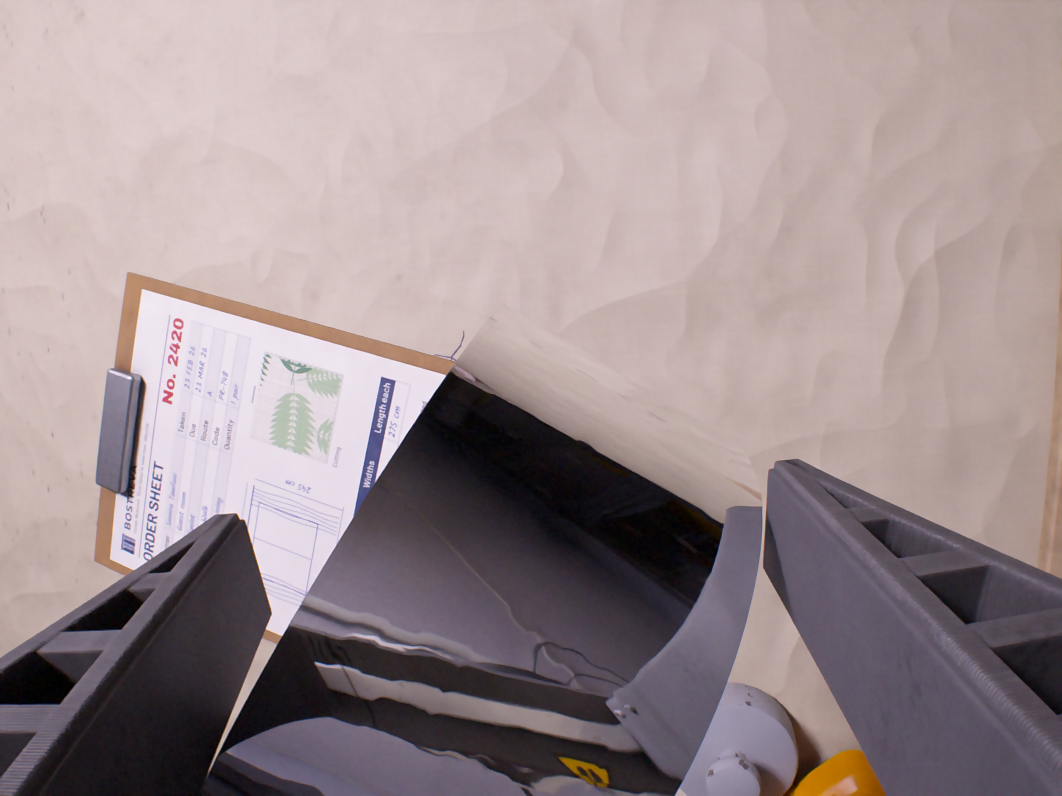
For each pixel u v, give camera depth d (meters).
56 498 0.510
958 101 0.327
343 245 0.423
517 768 0.078
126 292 0.463
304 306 0.434
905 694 0.064
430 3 0.392
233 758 0.080
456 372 0.094
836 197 0.348
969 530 0.347
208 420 0.455
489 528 0.084
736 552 0.093
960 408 0.342
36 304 0.495
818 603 0.085
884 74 0.335
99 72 0.458
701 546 0.092
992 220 0.329
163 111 0.447
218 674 0.086
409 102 0.402
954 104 0.328
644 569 0.087
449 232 0.404
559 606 0.082
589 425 0.098
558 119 0.381
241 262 0.443
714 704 0.082
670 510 0.094
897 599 0.067
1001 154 0.324
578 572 0.084
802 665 0.378
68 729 0.058
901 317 0.346
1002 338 0.334
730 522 0.097
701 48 0.357
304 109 0.420
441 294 0.410
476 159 0.395
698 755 0.371
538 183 0.388
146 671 0.070
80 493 0.502
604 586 0.085
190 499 0.466
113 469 0.469
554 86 0.379
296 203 0.428
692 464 0.102
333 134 0.417
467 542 0.083
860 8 0.334
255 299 0.443
